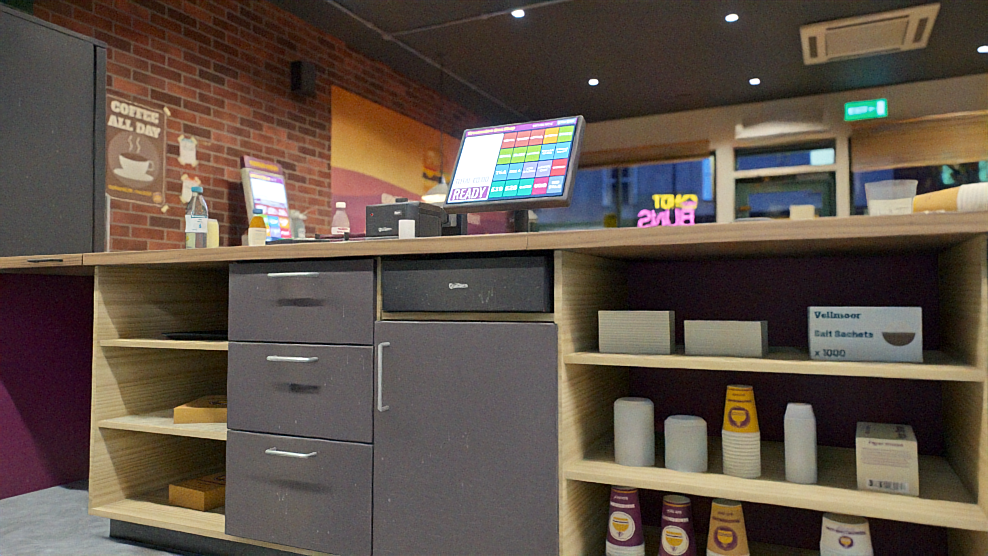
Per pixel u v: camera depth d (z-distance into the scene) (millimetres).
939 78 6820
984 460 1268
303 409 1879
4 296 2779
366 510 1779
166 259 2097
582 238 1528
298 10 5155
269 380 1934
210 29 4542
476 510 1644
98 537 2304
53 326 2944
